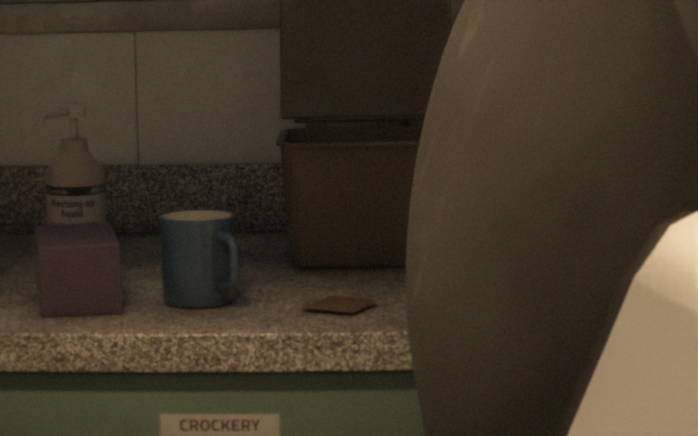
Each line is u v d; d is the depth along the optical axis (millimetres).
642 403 126
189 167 2363
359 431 1793
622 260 220
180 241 1891
